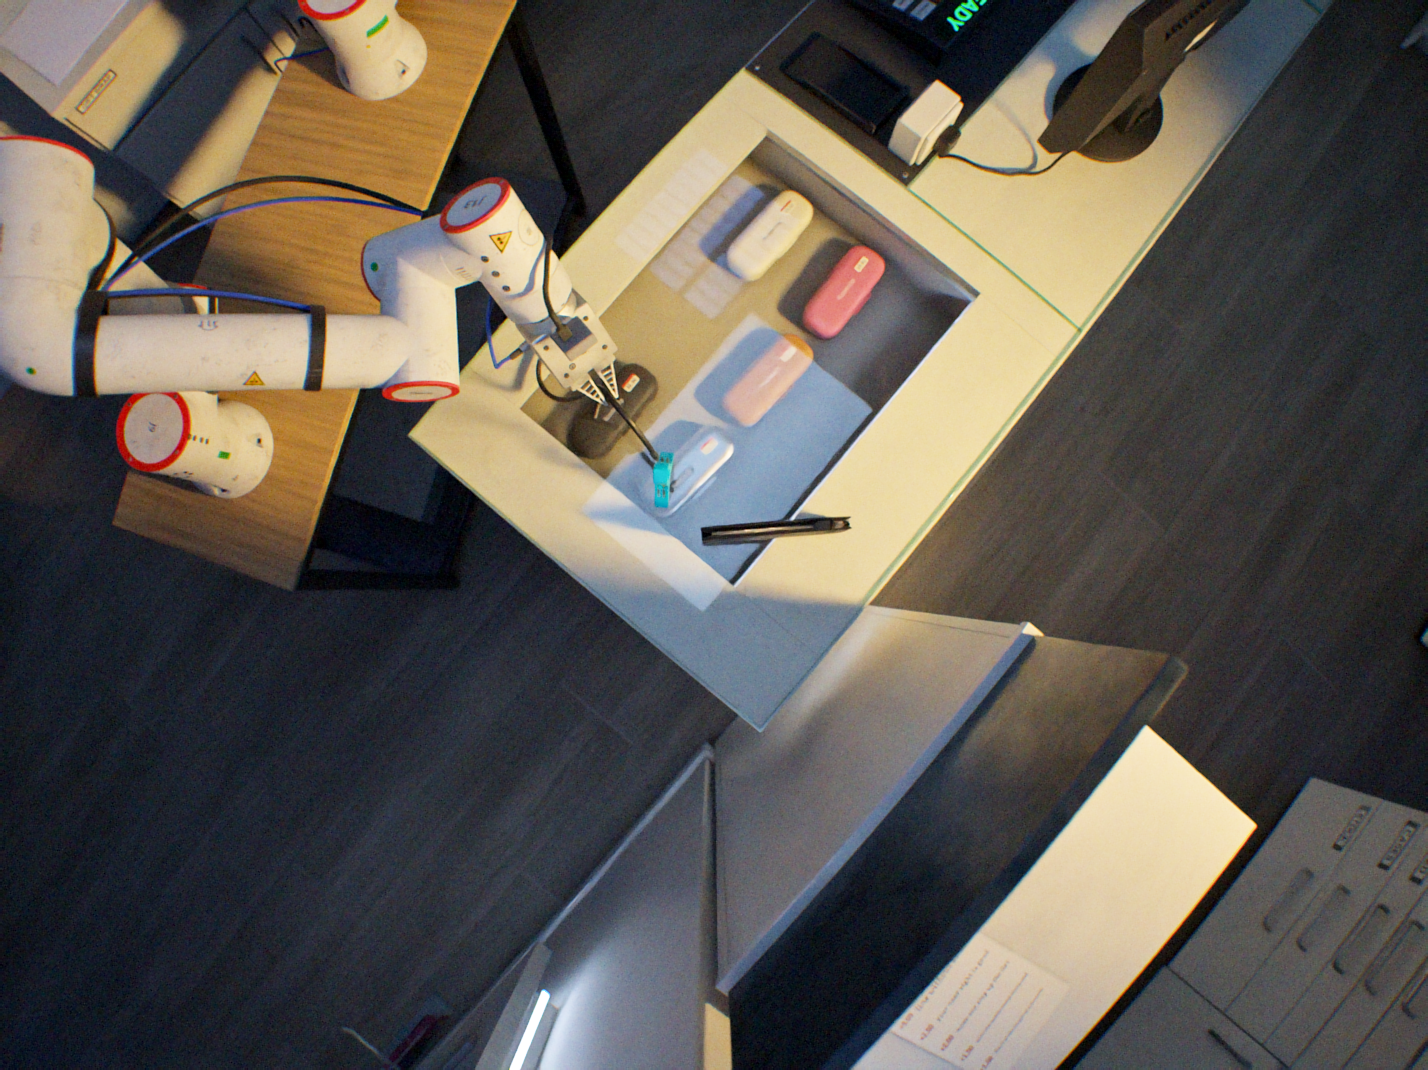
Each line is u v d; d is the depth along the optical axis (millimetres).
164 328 765
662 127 2253
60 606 2207
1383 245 2239
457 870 2178
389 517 2063
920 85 1307
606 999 1120
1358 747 2182
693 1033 756
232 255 1308
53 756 2190
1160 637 2197
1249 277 2235
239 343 796
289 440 1295
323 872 2178
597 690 2196
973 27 1296
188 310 1071
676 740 2190
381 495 1964
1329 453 2215
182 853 2179
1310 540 2205
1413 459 2214
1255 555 2204
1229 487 2212
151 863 2178
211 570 2210
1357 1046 1411
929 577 2204
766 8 2267
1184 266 2236
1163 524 2208
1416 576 2200
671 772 2187
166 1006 2161
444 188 2095
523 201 2093
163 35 1435
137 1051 2155
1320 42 2266
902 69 1308
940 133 1234
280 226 1309
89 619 2205
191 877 2177
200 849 2180
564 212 2107
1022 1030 817
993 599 2202
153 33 1413
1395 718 2184
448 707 2195
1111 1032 2047
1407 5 2272
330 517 2063
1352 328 2229
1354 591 2199
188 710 2195
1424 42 2242
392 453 1967
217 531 1290
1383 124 2255
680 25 2266
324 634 2202
